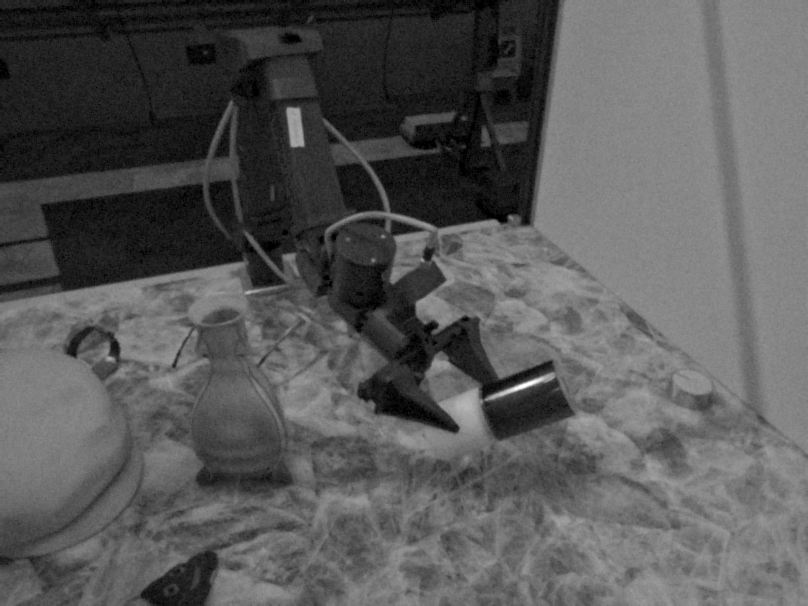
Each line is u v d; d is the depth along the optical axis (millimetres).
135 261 2778
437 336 638
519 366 780
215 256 2814
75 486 556
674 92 731
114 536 571
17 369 594
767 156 627
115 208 3273
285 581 532
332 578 534
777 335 658
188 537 570
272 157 772
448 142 4137
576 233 989
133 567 544
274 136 652
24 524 533
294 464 644
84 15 2559
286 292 934
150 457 654
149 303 910
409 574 537
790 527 576
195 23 2760
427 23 4983
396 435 679
